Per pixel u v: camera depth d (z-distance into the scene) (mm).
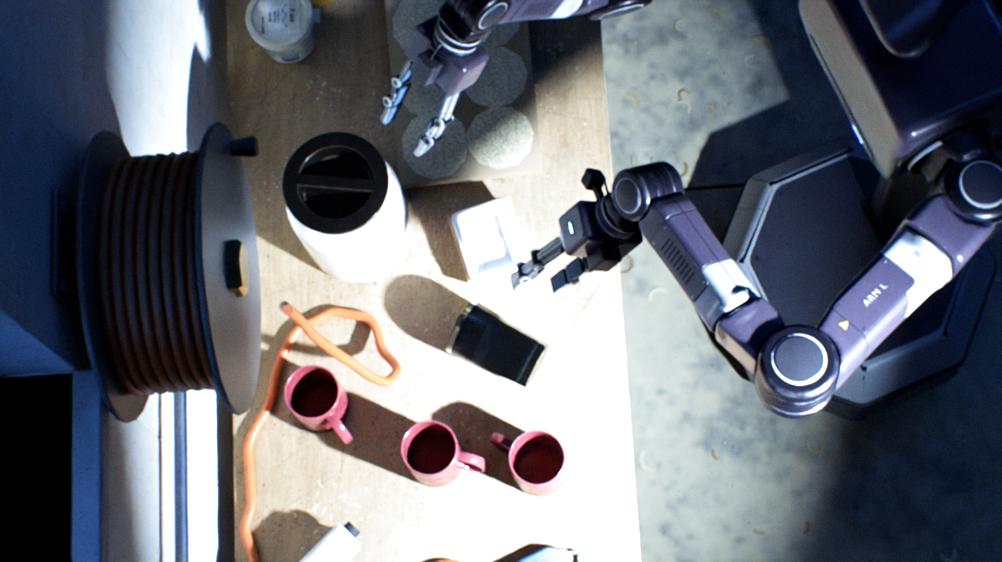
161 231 2079
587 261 2644
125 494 2317
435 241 2903
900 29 2217
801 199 3524
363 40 3000
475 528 2783
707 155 3835
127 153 2279
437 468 2805
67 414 2124
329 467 2823
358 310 2883
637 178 2428
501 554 2770
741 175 3819
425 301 2879
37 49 2080
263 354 2876
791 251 3500
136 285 2081
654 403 3710
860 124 2530
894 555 3598
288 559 2791
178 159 2152
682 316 3751
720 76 3878
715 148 3838
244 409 2213
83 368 2172
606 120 2934
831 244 3498
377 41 2998
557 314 2859
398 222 2760
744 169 3822
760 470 3660
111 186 2119
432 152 2921
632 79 3890
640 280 3777
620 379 2825
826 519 3625
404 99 2701
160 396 2532
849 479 3642
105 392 2107
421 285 2886
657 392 3715
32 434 2121
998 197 2376
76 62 2234
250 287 2304
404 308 2879
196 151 2188
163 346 2101
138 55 2545
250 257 2318
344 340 2873
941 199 2381
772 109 3851
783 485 3649
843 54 2465
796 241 3504
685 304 3757
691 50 3897
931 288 2393
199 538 2705
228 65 3006
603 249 2527
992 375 3675
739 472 3662
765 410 3690
